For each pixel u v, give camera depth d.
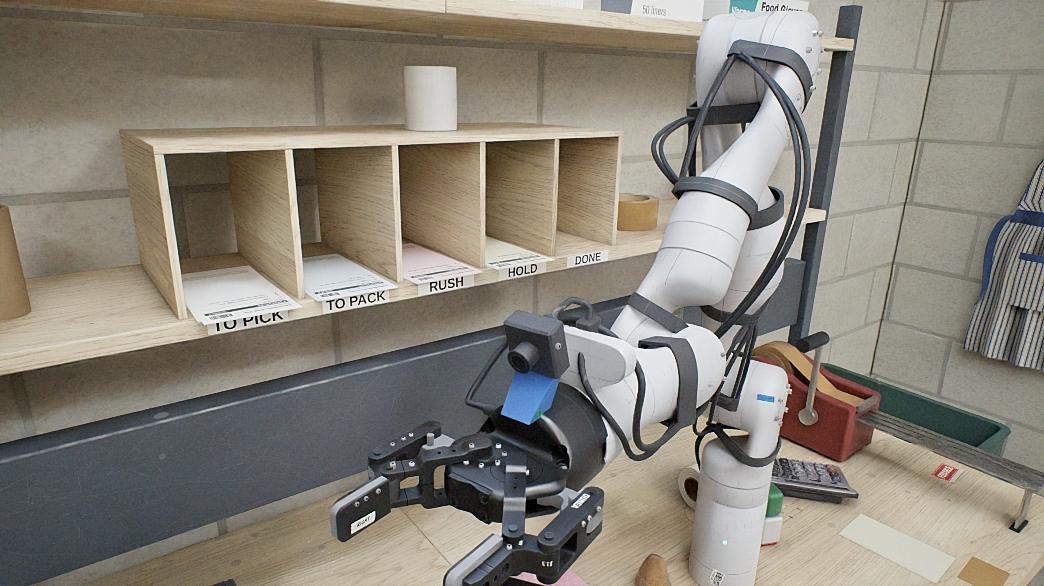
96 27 0.758
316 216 0.974
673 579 0.923
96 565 0.914
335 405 0.783
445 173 0.868
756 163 0.583
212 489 0.718
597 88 1.232
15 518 0.612
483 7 0.736
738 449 0.827
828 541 1.007
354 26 0.888
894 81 1.890
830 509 1.084
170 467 0.685
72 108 0.764
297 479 0.778
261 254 0.796
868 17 1.723
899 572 0.944
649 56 1.293
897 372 2.243
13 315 0.631
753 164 0.582
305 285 0.751
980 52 1.898
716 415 0.837
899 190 2.085
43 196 0.771
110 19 0.766
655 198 1.104
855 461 1.227
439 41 1.019
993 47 1.871
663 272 0.576
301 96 0.915
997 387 2.006
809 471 1.156
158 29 0.795
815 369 1.202
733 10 1.082
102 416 0.869
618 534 1.014
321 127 0.878
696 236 0.571
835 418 1.203
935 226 2.071
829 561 0.964
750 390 0.804
